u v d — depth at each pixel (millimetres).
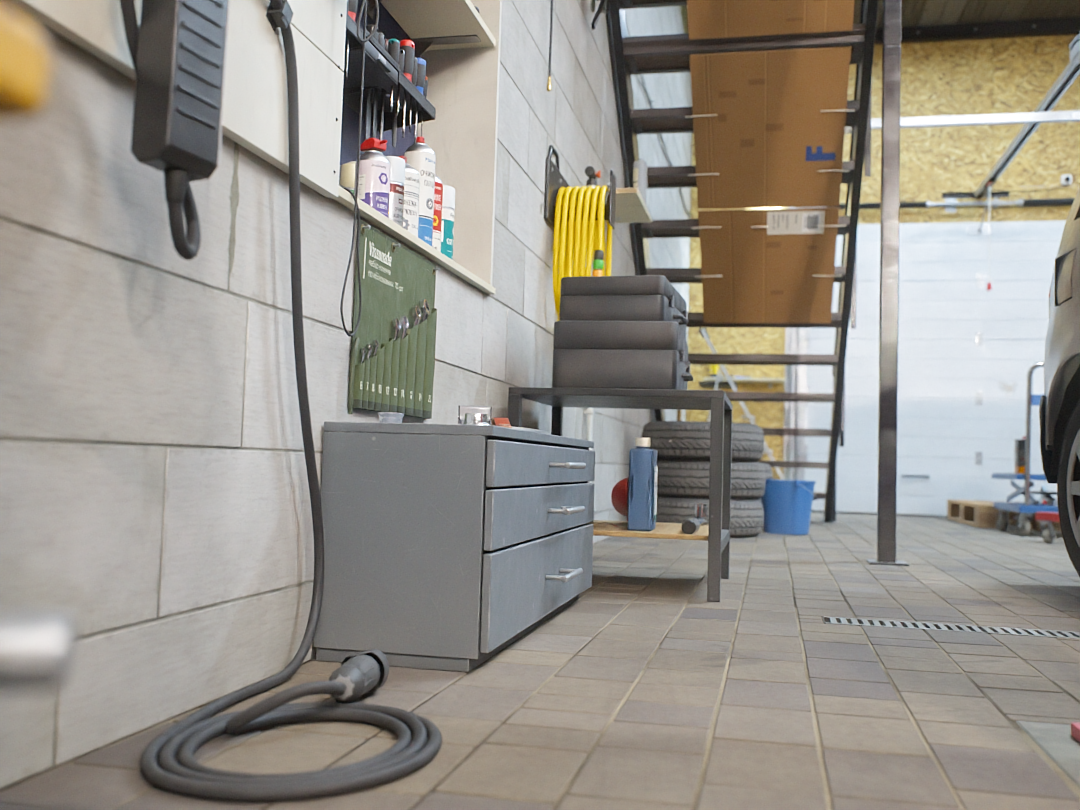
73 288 1055
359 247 1757
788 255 4970
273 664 1494
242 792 944
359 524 1611
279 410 1499
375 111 2194
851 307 5310
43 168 1008
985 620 2305
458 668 1566
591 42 3936
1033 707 1448
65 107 1038
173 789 961
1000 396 7902
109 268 1111
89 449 1083
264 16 1390
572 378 2605
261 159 1435
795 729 1281
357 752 1122
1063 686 1598
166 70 1039
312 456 1528
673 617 2203
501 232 2689
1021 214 8019
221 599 1349
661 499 4853
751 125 4465
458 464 1584
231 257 1355
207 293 1303
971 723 1344
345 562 1612
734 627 2098
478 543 1569
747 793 1023
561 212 3371
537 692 1445
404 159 2063
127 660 1152
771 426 8306
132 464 1156
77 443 1066
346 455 1623
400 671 1555
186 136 1049
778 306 5225
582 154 3793
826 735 1257
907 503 7991
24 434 989
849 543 4666
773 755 1166
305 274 1574
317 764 1075
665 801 993
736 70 4281
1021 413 7863
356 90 2145
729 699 1436
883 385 3706
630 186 4838
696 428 4767
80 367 1067
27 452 993
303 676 1498
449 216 2265
